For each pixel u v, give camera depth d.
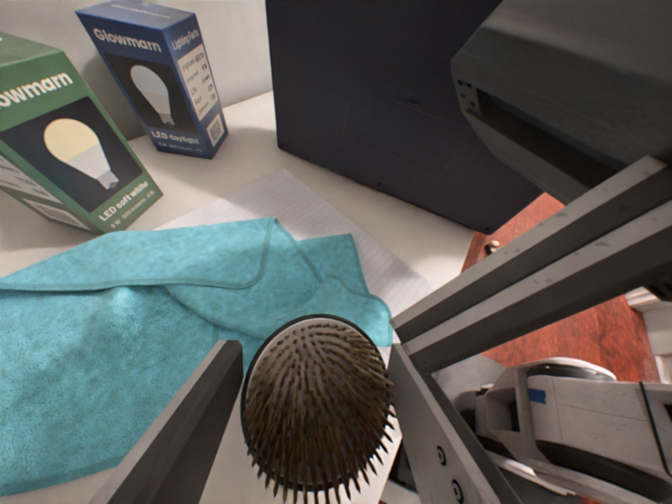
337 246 0.201
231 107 0.333
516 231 1.570
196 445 0.052
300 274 0.178
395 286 0.200
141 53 0.177
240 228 0.199
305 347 0.074
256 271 0.177
